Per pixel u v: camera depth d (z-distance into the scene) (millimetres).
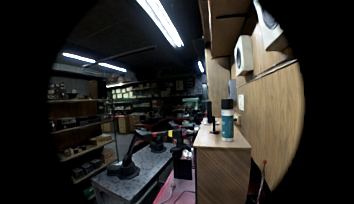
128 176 901
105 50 3262
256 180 680
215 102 1842
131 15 1656
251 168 792
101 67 4807
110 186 778
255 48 660
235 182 445
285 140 392
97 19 1886
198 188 496
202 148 482
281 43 326
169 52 3274
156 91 5195
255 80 717
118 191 732
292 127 348
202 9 1060
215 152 466
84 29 2085
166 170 2272
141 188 773
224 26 897
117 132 5445
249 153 424
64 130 1163
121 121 5083
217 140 527
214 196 475
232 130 492
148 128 2973
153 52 3781
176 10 1931
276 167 441
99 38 2567
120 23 2143
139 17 1728
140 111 5519
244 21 811
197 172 494
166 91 4867
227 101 486
